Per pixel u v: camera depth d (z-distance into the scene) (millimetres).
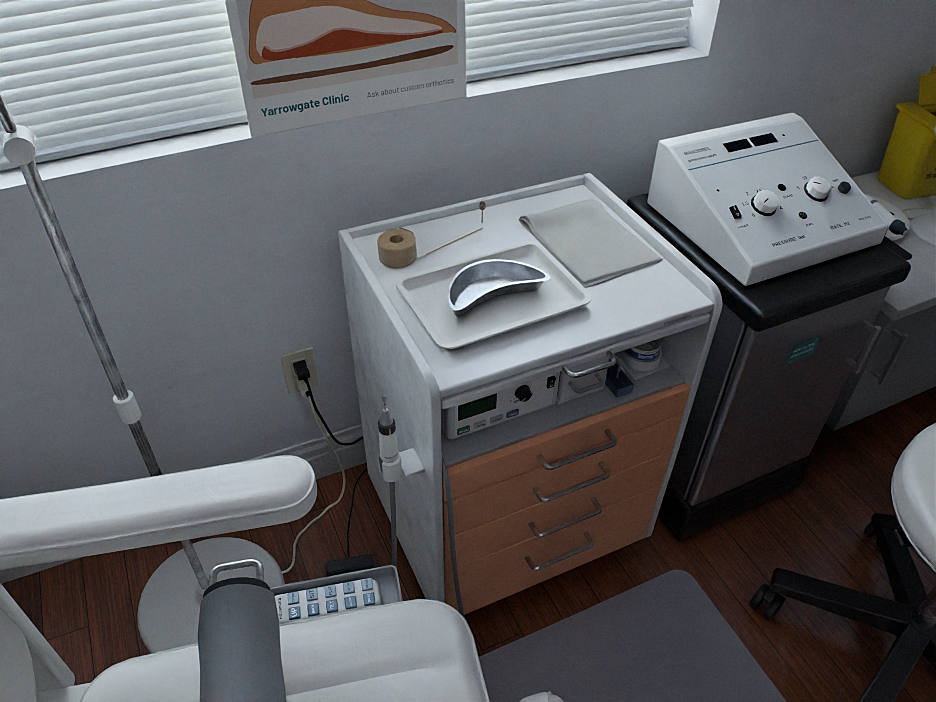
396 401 1274
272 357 1593
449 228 1370
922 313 1672
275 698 844
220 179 1295
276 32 1191
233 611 871
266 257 1434
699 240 1395
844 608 1510
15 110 1138
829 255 1368
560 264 1260
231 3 1137
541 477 1320
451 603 1472
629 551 1738
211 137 1272
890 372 1796
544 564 1467
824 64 1752
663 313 1201
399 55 1301
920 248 1764
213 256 1383
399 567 1698
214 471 905
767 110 1767
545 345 1140
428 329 1132
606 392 1333
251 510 877
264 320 1524
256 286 1465
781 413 1568
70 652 1526
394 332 1150
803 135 1484
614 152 1645
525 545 1451
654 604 1638
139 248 1308
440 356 1118
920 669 1526
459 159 1483
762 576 1691
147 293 1370
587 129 1573
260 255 1425
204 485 889
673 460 1495
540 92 1465
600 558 1723
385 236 1280
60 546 838
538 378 1229
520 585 1552
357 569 1649
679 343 1348
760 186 1388
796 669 1529
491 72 1453
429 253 1311
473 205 1414
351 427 1834
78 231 1241
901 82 1915
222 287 1433
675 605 1637
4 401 1377
